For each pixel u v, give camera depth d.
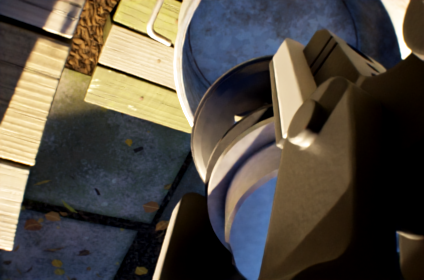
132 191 1.426
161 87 0.681
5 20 0.246
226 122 0.105
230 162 0.074
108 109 1.200
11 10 0.237
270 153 0.068
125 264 1.667
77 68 1.092
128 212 1.482
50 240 1.445
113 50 0.611
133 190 1.424
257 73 0.100
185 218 0.091
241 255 0.068
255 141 0.072
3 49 0.250
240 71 0.101
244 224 0.065
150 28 0.432
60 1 0.245
